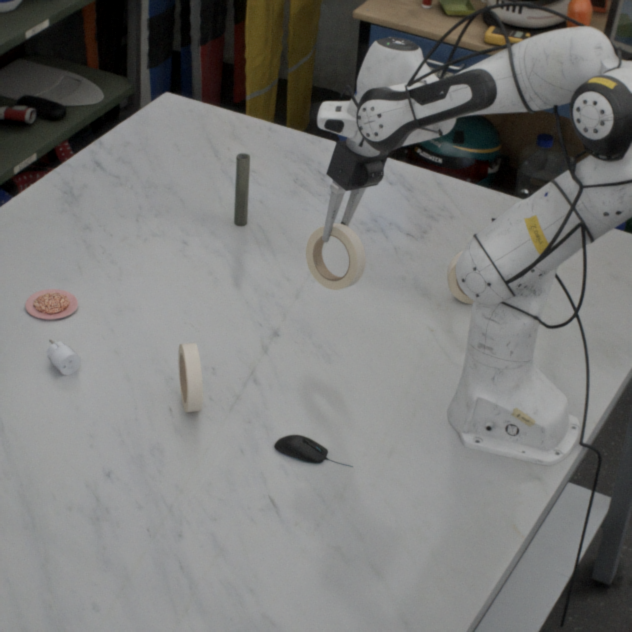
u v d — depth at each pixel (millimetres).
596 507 3418
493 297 2304
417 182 3223
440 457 2483
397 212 3116
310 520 2341
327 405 2579
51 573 2209
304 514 2351
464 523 2355
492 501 2401
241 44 4717
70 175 3164
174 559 2251
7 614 2133
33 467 2401
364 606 2195
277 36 4473
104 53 4688
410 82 2305
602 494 3819
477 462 2478
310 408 2570
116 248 2942
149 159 3238
